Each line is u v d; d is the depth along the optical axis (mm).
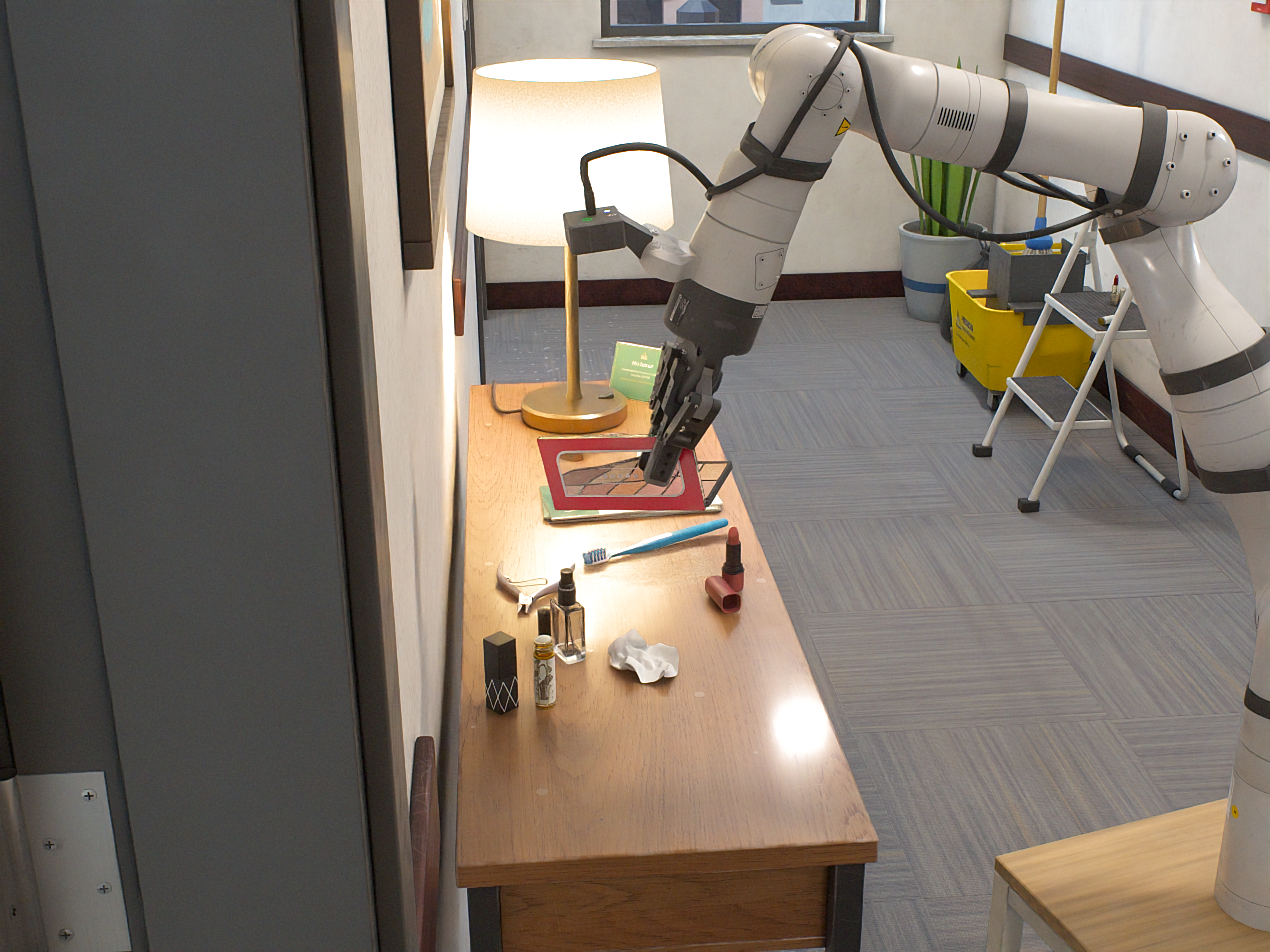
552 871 1221
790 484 4061
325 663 676
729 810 1277
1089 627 3296
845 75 1107
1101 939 1387
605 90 1909
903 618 3341
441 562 1623
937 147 1168
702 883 1275
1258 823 1367
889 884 2476
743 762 1344
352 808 705
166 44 575
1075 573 3545
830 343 5239
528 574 1702
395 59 1126
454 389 2240
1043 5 5111
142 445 632
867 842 1238
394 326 1071
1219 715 2955
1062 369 4498
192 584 657
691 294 1186
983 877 2491
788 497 3979
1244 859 1388
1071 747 2853
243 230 603
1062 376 4509
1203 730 2905
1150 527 3784
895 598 3432
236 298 613
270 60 581
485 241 5576
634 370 2248
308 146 608
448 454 1925
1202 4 3968
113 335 614
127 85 580
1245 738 1365
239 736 686
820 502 3946
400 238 1173
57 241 599
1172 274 1277
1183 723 2929
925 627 3301
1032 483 4055
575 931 1281
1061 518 3840
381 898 748
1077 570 3559
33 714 686
